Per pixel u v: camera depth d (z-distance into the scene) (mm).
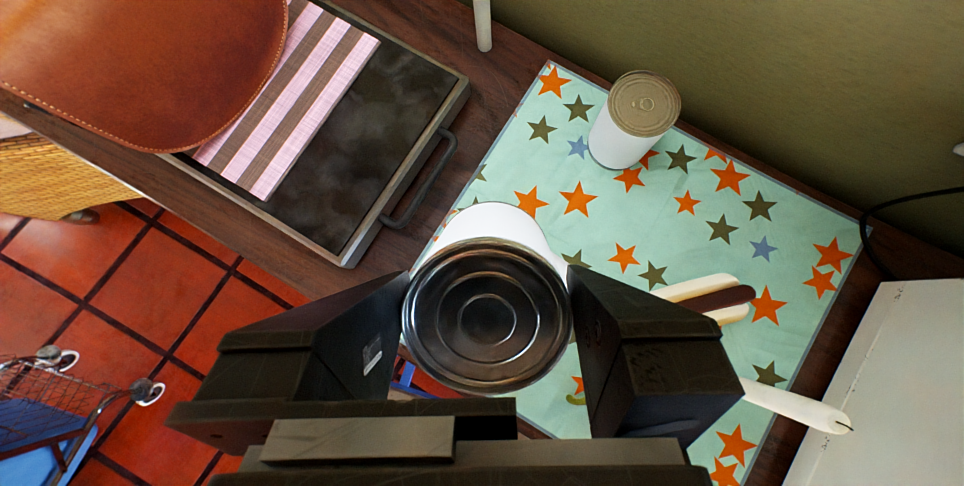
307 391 96
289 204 465
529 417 475
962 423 340
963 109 363
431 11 561
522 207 514
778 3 358
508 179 520
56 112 334
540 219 511
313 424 82
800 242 501
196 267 1385
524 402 477
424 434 79
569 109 534
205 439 92
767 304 490
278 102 483
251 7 418
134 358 1342
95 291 1382
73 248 1403
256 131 478
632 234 506
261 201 466
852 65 373
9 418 1104
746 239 503
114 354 1345
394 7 563
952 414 349
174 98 400
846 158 471
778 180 515
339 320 114
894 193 483
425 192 480
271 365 96
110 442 1304
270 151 473
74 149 537
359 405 84
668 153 522
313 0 505
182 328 1354
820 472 417
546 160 523
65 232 1412
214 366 97
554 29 538
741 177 515
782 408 320
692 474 71
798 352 481
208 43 400
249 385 93
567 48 559
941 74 347
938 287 418
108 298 1374
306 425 82
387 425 81
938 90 359
